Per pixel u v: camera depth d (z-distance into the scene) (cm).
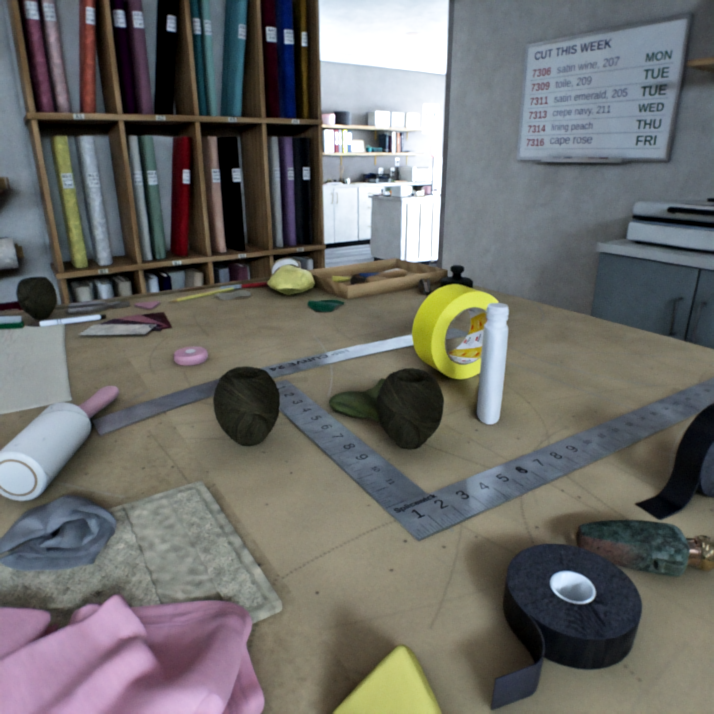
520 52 302.5
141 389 70.1
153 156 236.2
